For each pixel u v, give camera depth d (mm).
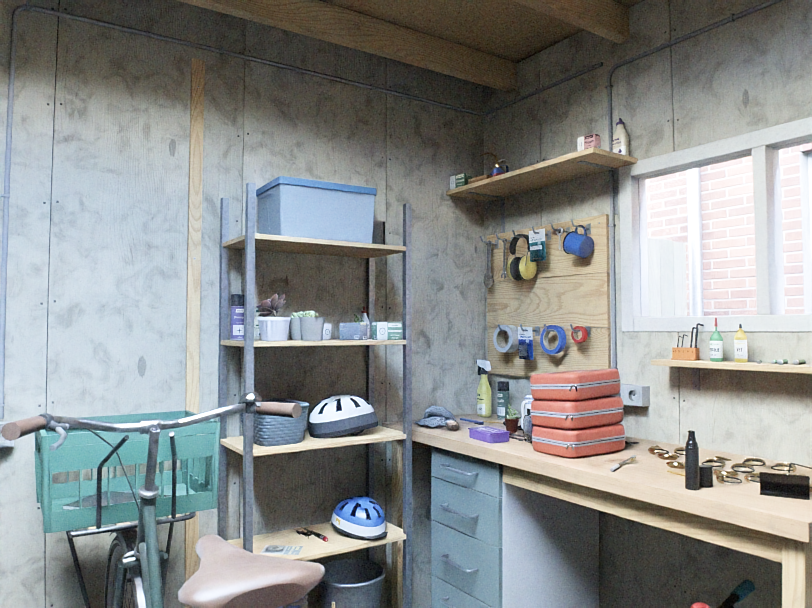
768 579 1759
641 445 2002
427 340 2657
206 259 2149
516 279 2556
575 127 2412
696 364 1853
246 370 1916
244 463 1912
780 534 1227
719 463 1691
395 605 2456
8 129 1816
